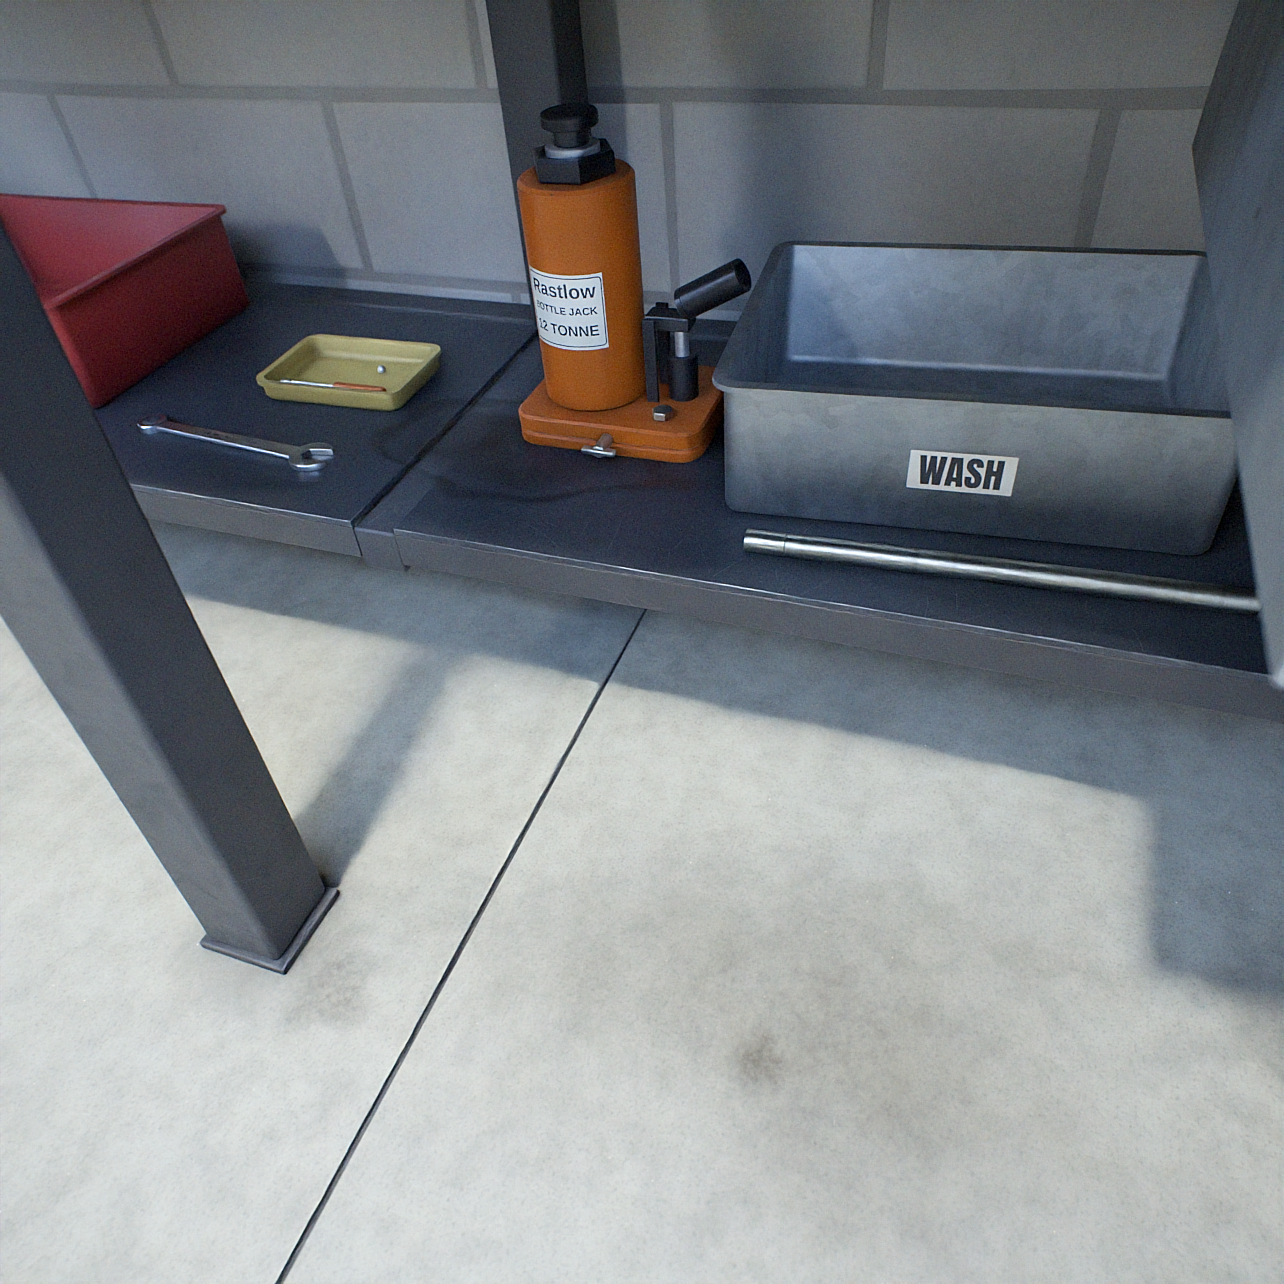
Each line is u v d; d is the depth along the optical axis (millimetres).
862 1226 567
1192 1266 543
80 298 926
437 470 848
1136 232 882
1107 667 621
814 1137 605
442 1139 621
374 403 916
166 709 567
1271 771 786
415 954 721
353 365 997
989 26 824
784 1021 661
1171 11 779
